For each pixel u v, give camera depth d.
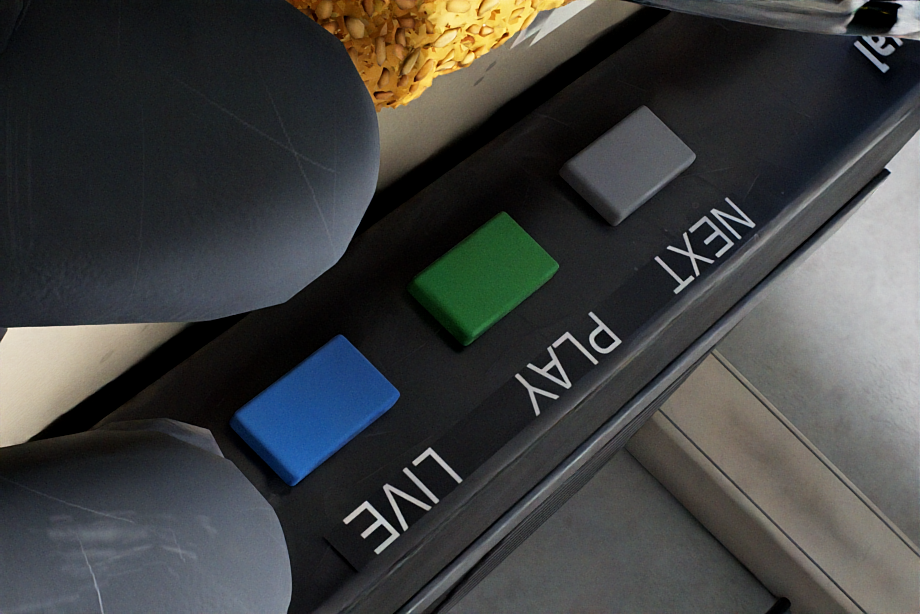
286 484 0.320
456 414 0.339
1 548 0.123
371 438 0.330
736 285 0.433
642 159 0.381
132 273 0.121
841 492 0.703
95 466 0.128
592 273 0.366
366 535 0.320
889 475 0.744
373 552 0.319
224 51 0.120
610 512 0.688
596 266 0.368
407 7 0.209
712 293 0.395
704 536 0.698
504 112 0.391
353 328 0.340
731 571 0.695
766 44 0.416
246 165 0.120
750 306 0.499
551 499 0.507
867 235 0.804
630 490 0.696
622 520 0.688
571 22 0.375
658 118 0.389
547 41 0.372
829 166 0.405
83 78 0.117
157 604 0.125
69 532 0.125
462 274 0.351
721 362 0.712
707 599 0.685
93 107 0.117
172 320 0.127
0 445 0.303
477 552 0.422
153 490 0.127
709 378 0.706
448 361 0.344
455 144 0.380
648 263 0.372
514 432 0.341
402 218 0.356
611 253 0.371
